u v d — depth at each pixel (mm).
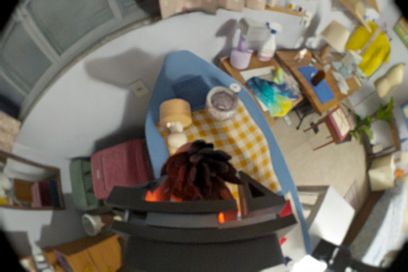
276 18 475
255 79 571
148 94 738
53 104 370
